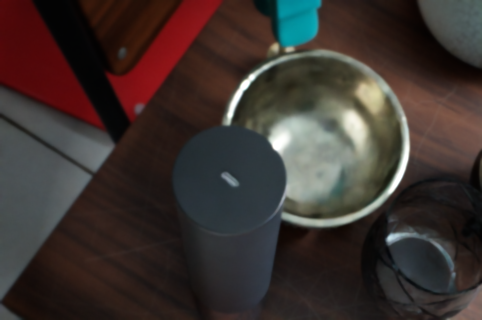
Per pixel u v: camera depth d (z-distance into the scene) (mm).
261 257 457
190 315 618
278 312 628
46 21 621
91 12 654
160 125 645
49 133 1396
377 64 682
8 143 1382
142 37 735
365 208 568
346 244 647
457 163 674
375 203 570
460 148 678
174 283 621
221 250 423
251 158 406
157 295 617
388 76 682
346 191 628
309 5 552
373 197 606
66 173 1386
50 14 611
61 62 1411
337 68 599
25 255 1349
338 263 642
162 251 625
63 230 617
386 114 604
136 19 714
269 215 401
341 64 594
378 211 656
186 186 398
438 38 665
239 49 667
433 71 688
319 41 679
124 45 716
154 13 734
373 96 605
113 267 617
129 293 614
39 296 605
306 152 634
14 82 1392
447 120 681
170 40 1448
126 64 732
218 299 526
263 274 500
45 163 1385
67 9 619
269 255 472
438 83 687
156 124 644
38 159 1384
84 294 610
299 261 638
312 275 638
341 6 688
